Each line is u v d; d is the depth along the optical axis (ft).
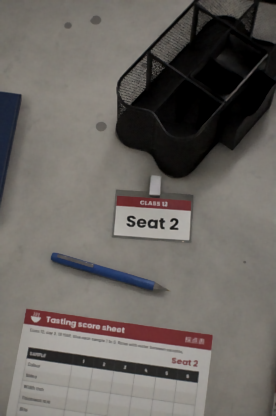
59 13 4.055
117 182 3.740
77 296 3.554
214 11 4.065
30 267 3.598
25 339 3.484
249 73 3.561
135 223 3.664
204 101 3.670
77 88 3.908
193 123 3.805
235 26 3.671
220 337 3.495
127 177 3.749
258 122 3.851
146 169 3.764
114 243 3.639
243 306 3.543
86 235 3.651
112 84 3.916
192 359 3.459
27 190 3.724
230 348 3.479
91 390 3.411
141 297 3.554
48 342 3.480
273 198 3.718
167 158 3.632
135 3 4.078
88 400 3.397
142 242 3.641
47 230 3.658
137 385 3.420
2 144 3.715
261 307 3.542
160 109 3.548
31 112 3.862
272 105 3.883
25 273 3.588
